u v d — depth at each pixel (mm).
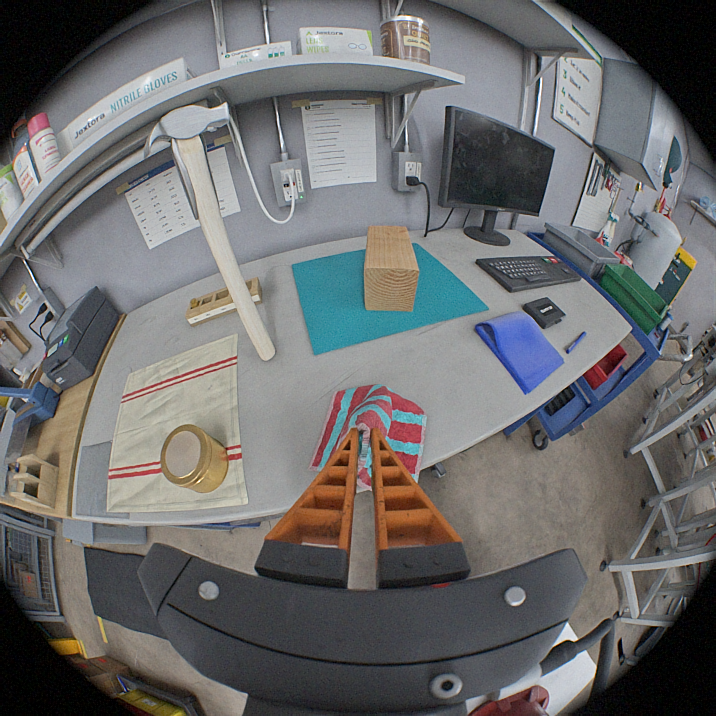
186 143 112
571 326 386
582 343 353
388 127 405
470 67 243
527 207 558
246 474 255
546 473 932
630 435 899
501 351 340
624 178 504
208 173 148
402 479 103
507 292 457
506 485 943
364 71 192
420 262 525
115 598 411
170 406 316
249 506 230
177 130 96
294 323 415
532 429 1107
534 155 395
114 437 273
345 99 331
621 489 705
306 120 358
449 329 388
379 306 408
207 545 811
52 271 283
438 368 339
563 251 621
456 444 266
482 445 1097
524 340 351
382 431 190
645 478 658
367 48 154
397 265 349
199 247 524
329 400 317
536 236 749
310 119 358
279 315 433
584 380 651
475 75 264
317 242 650
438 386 320
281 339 393
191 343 406
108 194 274
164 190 359
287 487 246
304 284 485
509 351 341
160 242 455
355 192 556
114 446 262
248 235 559
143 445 270
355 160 478
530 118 363
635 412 991
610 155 372
